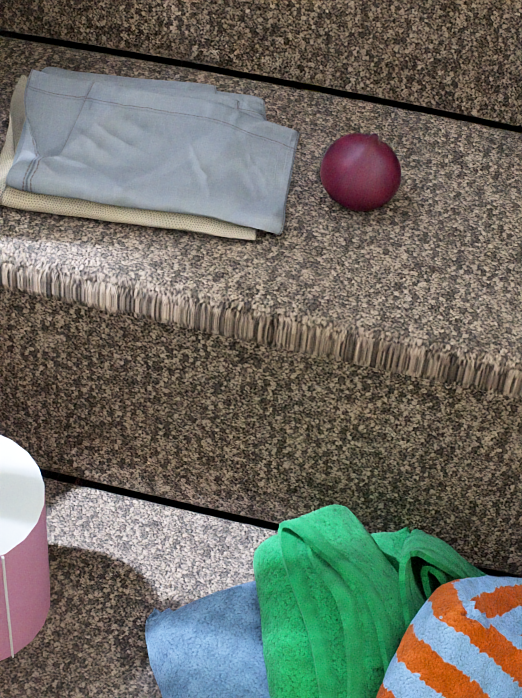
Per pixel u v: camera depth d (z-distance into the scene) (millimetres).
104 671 844
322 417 870
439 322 803
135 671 846
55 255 820
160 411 898
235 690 803
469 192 900
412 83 962
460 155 931
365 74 966
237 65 983
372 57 955
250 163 887
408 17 929
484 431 848
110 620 873
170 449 920
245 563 916
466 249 856
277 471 911
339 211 873
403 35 939
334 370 843
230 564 915
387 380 838
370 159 847
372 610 799
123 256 824
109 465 943
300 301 807
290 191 884
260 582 842
